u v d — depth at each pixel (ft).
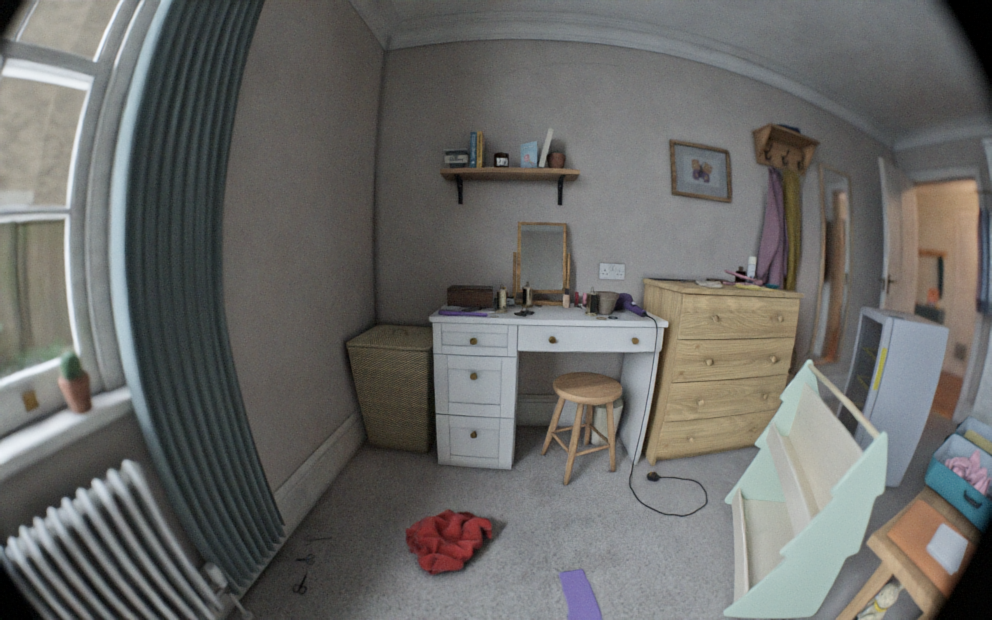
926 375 1.629
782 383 4.013
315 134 3.691
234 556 1.786
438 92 5.401
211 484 1.788
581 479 4.392
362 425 5.302
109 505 0.773
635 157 5.250
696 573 2.314
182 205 1.680
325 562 2.649
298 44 2.861
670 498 3.681
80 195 0.981
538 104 5.276
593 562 2.815
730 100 4.782
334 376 4.572
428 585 2.562
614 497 3.904
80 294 1.080
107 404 1.122
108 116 1.014
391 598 2.336
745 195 5.080
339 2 3.376
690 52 4.654
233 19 1.567
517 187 5.554
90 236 1.109
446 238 5.808
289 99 3.010
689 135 5.047
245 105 2.354
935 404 2.655
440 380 4.594
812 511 1.513
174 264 1.640
